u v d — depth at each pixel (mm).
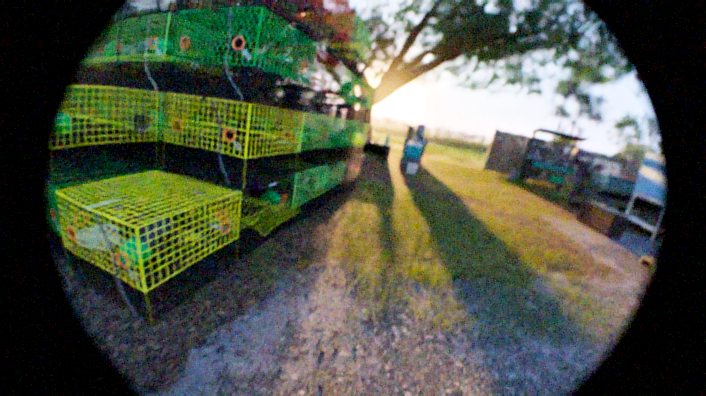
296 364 987
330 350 1086
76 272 1149
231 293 1319
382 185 4413
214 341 1011
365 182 4418
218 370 887
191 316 1111
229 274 1462
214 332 1056
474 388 978
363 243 2159
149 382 753
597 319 1508
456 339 1258
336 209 2856
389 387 948
